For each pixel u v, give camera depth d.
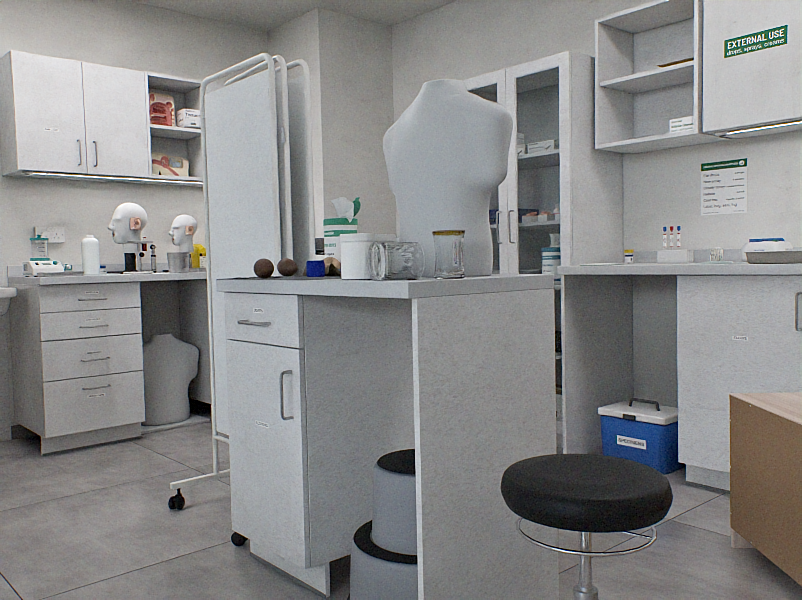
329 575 2.067
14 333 3.981
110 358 3.838
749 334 2.725
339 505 2.084
